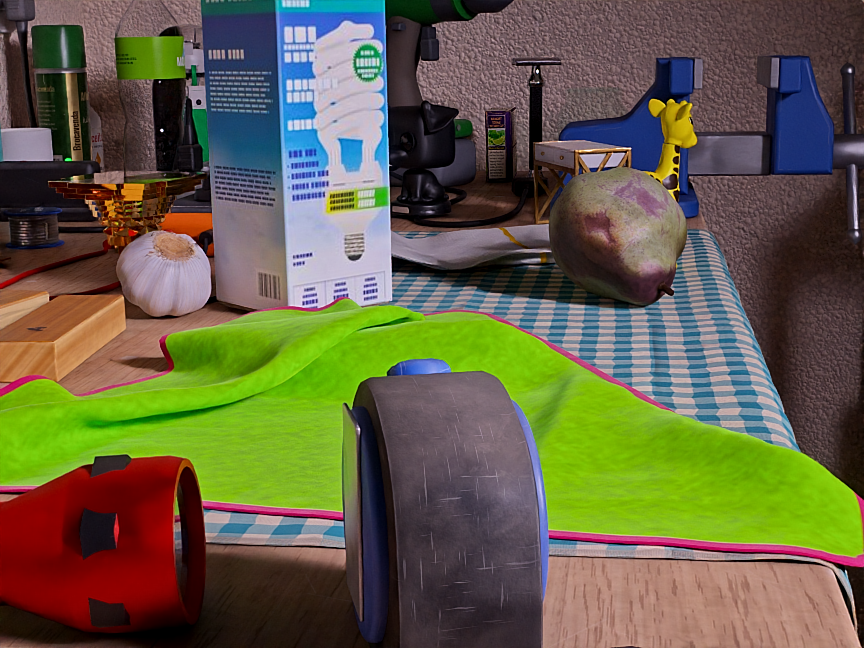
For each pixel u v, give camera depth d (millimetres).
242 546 385
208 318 709
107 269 873
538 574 278
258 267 703
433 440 280
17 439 455
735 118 1481
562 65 1496
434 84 1522
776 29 1455
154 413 487
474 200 1216
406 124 1062
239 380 510
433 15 1290
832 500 396
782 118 1080
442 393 294
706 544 373
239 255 714
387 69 1334
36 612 323
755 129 1480
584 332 655
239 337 562
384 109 711
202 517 350
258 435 487
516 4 1490
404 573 272
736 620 331
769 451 415
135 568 310
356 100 698
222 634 328
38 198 1111
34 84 1440
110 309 657
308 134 680
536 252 833
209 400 500
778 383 1535
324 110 685
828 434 1539
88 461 458
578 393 494
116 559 310
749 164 1107
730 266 1515
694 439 439
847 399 1527
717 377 558
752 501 400
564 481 429
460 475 276
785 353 1527
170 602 314
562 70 1497
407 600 272
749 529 383
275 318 661
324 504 411
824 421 1536
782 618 331
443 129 1069
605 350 616
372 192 714
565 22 1486
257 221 697
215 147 716
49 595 315
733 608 338
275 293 694
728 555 369
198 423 503
